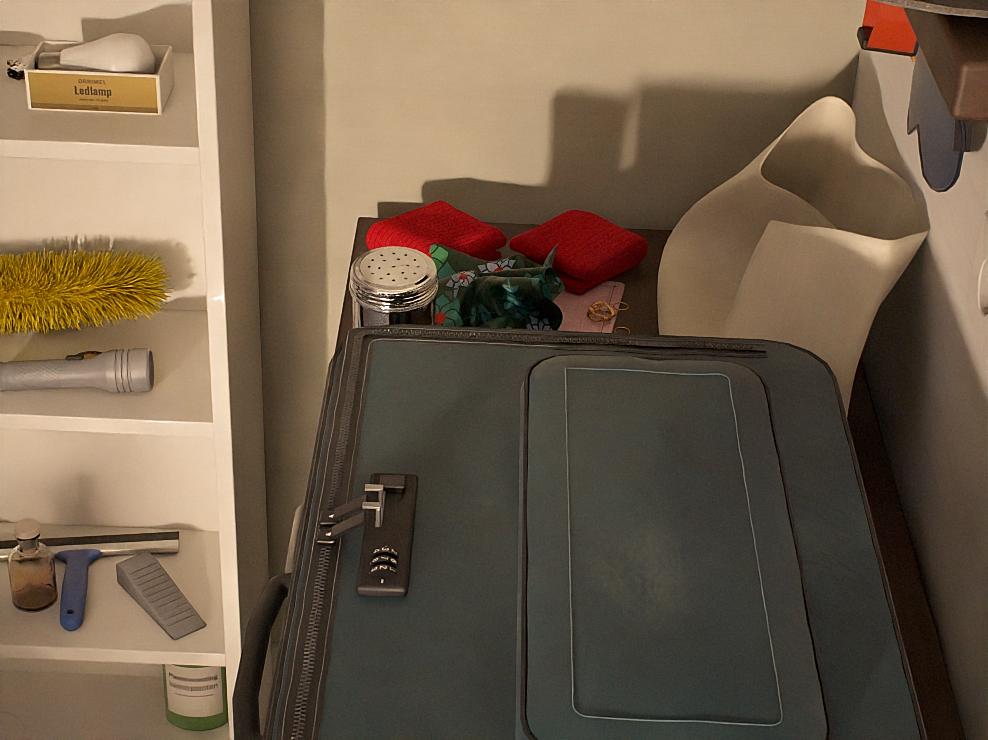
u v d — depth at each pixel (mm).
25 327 1987
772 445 1199
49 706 2262
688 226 1773
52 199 1962
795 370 1305
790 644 1032
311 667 1024
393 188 1969
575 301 1791
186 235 1982
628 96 1907
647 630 1035
